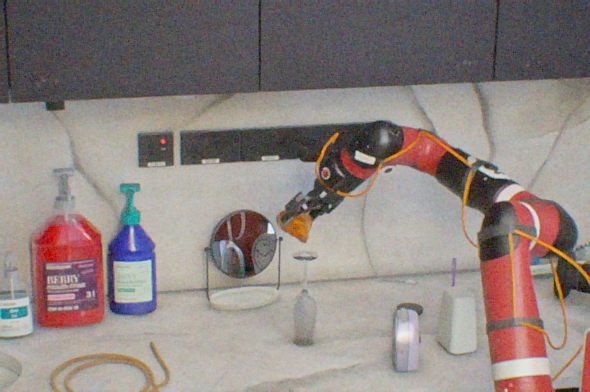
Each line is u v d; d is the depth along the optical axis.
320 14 3.070
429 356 3.272
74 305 3.373
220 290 3.610
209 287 3.614
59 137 3.410
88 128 3.416
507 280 2.696
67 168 3.329
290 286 3.638
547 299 3.578
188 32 3.027
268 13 3.047
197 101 3.447
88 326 3.404
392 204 3.637
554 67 3.217
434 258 3.711
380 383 3.145
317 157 3.146
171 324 3.419
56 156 3.424
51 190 3.449
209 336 3.359
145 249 3.416
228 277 3.615
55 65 2.995
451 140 3.610
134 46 3.014
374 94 3.529
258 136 3.497
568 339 3.363
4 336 3.333
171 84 3.057
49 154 3.419
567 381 3.189
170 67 3.044
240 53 3.064
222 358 3.252
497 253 2.717
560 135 3.665
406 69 3.150
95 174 3.457
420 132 3.084
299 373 3.186
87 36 2.988
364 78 3.137
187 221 3.544
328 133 3.530
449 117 3.589
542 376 2.659
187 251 3.570
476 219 3.697
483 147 3.634
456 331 3.260
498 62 3.187
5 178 3.417
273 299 3.540
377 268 3.688
